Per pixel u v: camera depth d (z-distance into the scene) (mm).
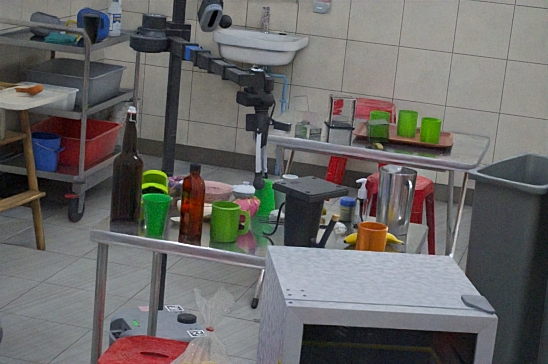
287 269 3073
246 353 4826
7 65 6551
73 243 5961
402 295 2963
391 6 7225
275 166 7599
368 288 2990
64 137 6446
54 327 4908
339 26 7331
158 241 3572
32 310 5062
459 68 7196
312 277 3031
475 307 2913
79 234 6108
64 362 4585
